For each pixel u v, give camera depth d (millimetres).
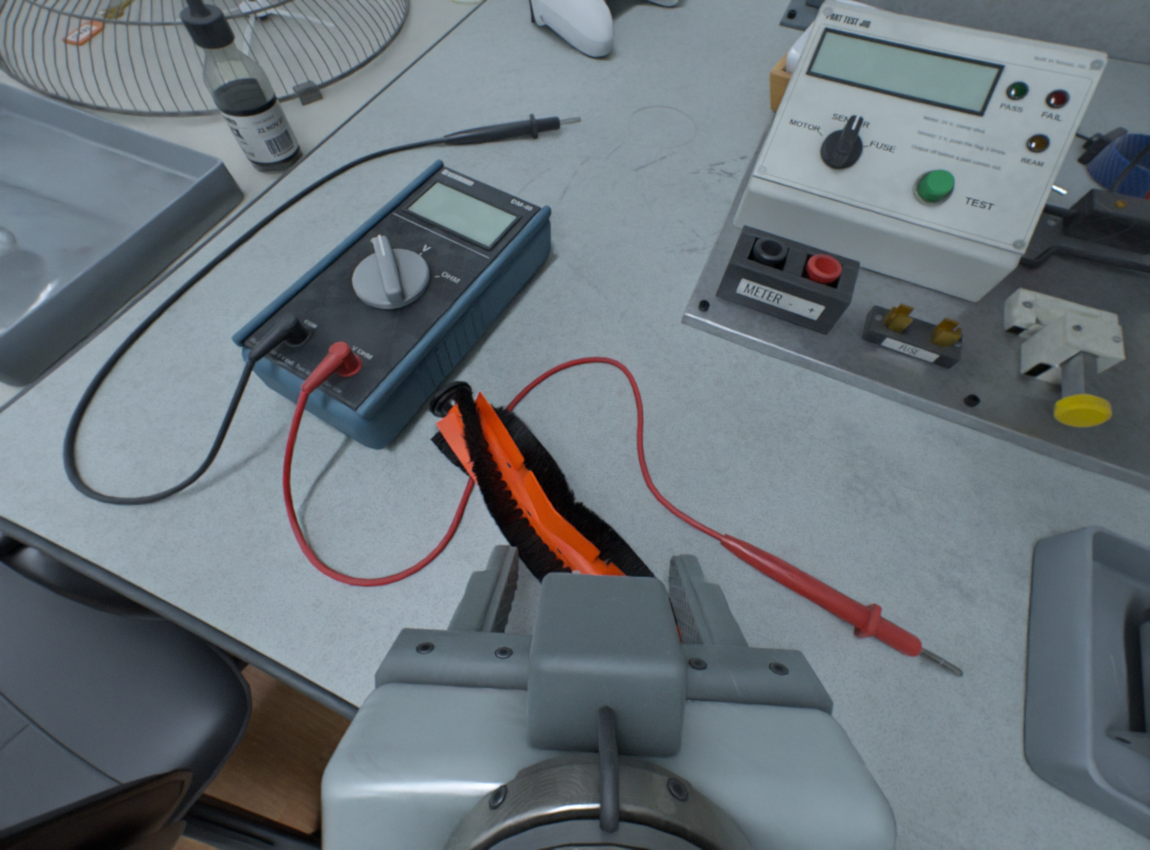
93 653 542
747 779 100
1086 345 278
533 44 489
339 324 266
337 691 222
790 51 404
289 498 247
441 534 257
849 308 327
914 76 322
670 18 523
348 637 232
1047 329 299
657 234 368
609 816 81
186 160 430
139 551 248
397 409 264
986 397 297
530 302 333
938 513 272
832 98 328
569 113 437
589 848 75
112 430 278
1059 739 208
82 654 540
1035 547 263
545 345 316
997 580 256
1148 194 358
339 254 291
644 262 354
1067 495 280
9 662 532
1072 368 283
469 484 267
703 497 271
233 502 261
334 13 600
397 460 275
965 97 316
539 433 286
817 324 311
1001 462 288
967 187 310
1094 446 284
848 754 107
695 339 323
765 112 448
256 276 335
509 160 403
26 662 532
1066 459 287
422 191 317
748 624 241
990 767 218
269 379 265
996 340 318
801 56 334
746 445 287
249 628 233
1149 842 210
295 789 844
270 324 265
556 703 101
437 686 120
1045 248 360
